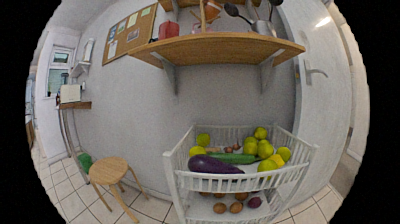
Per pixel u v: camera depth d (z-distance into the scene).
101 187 0.558
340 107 0.201
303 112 0.281
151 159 0.623
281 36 0.373
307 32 0.212
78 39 0.726
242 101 0.473
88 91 0.724
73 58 0.775
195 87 0.507
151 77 0.545
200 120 0.523
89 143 0.863
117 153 0.707
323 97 0.244
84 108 0.753
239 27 0.420
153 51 0.297
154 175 0.644
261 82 0.432
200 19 0.321
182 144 0.324
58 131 0.565
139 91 0.572
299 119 0.292
